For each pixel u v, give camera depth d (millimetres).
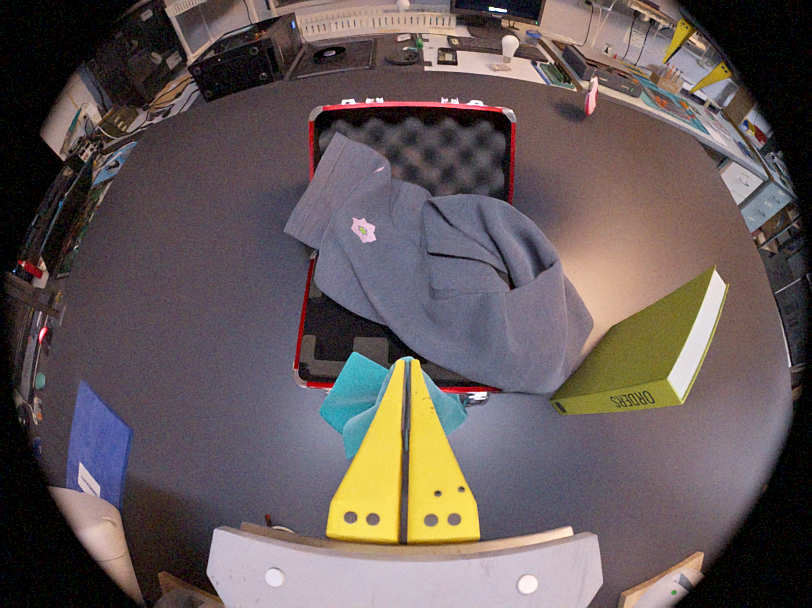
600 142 508
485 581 51
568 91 590
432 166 358
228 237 423
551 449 305
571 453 301
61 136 526
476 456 308
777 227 1141
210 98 688
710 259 402
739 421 280
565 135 508
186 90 786
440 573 54
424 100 543
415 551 71
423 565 57
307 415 327
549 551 55
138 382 334
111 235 449
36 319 420
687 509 242
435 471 89
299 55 779
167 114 708
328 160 338
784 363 301
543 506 279
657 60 849
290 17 643
